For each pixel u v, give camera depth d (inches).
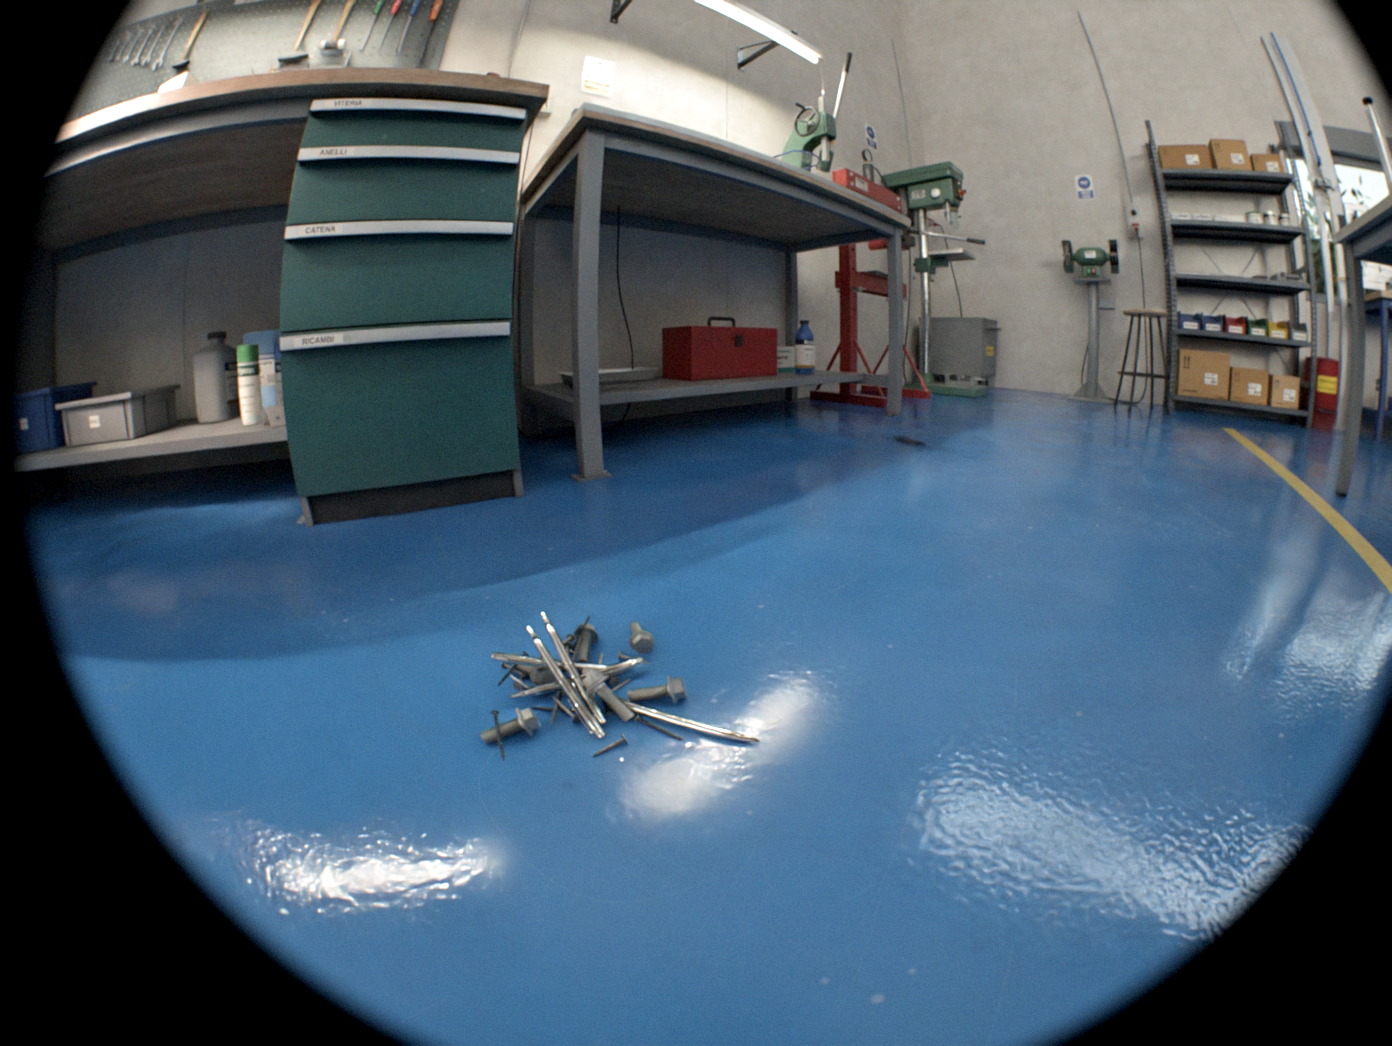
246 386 23.22
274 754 5.01
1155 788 4.72
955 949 2.96
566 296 63.26
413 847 4.82
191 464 25.66
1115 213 86.93
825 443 54.08
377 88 19.64
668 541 26.76
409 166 23.67
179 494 18.54
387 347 24.96
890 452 48.66
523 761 9.23
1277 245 45.25
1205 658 8.40
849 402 90.02
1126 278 88.25
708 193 56.92
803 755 10.37
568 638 15.75
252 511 21.01
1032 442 50.19
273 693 7.35
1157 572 15.81
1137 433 51.06
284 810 3.43
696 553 25.17
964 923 3.60
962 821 6.77
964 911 3.95
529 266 55.66
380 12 32.42
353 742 7.40
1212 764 4.01
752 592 20.76
